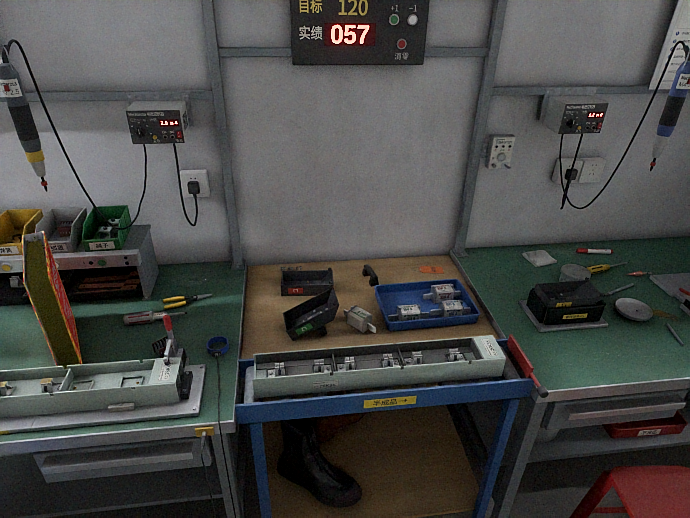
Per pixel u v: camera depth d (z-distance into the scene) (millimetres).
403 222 1825
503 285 1702
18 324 1474
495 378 1401
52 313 1211
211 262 1793
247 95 1507
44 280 1160
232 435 1856
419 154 1689
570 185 1838
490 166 1664
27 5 1308
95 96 1416
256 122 1555
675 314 1580
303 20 1363
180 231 1721
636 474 1469
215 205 1687
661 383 1329
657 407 1375
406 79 1547
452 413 2217
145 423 1172
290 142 1604
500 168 1675
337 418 1807
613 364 1376
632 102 1693
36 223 1523
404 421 1916
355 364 1296
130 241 1538
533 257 1851
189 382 1241
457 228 1872
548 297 1549
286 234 1785
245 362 1332
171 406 1200
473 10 1466
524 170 1778
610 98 1674
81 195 1604
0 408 1143
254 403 1203
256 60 1458
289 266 1817
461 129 1661
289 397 1248
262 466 1320
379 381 1268
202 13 1373
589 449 1834
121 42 1384
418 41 1434
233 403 1229
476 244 1924
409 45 1437
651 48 1601
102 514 1786
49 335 1235
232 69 1462
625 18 1539
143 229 1607
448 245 1908
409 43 1434
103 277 1682
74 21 1342
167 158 1578
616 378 1330
